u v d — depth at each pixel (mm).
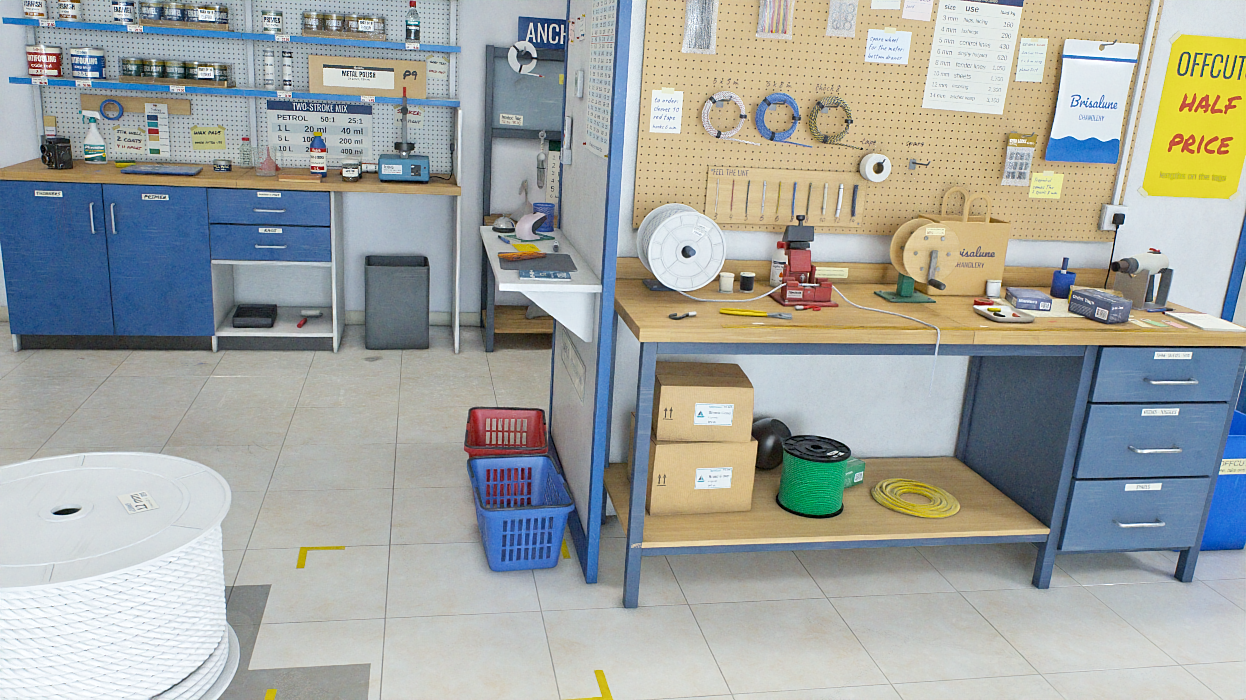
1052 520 3175
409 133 5588
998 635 2958
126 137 5323
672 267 2983
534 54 5475
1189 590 3301
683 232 2958
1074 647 2919
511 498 3470
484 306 5906
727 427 3071
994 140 3416
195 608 1187
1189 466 3191
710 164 3255
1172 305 3422
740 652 2789
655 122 3181
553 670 2655
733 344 2798
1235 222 3712
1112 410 3073
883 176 3294
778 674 2698
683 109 3186
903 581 3241
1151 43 3421
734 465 3115
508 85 5596
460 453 4054
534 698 2532
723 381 3085
